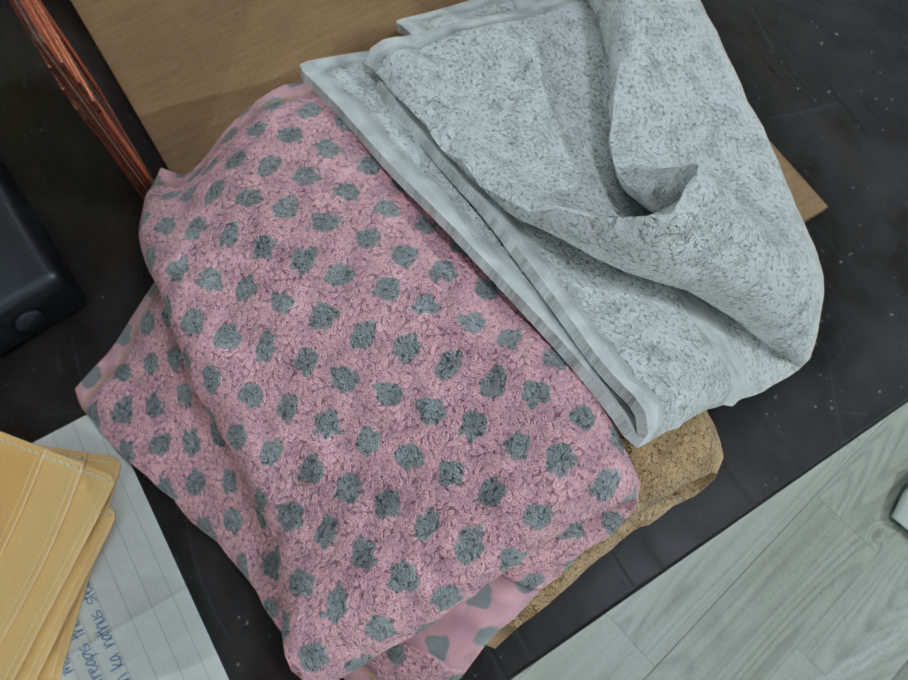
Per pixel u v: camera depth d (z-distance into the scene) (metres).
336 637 0.226
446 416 0.240
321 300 0.254
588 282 0.265
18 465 0.284
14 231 0.297
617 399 0.242
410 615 0.226
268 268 0.260
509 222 0.267
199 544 0.290
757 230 0.256
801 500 0.937
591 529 0.246
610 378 0.240
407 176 0.275
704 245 0.243
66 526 0.280
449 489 0.232
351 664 0.231
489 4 0.364
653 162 0.287
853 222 0.340
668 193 0.256
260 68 0.359
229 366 0.257
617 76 0.300
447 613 0.234
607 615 0.889
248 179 0.275
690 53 0.319
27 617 0.270
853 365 0.318
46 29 0.251
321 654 0.227
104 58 0.364
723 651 0.878
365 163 0.282
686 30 0.323
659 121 0.301
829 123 0.358
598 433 0.235
